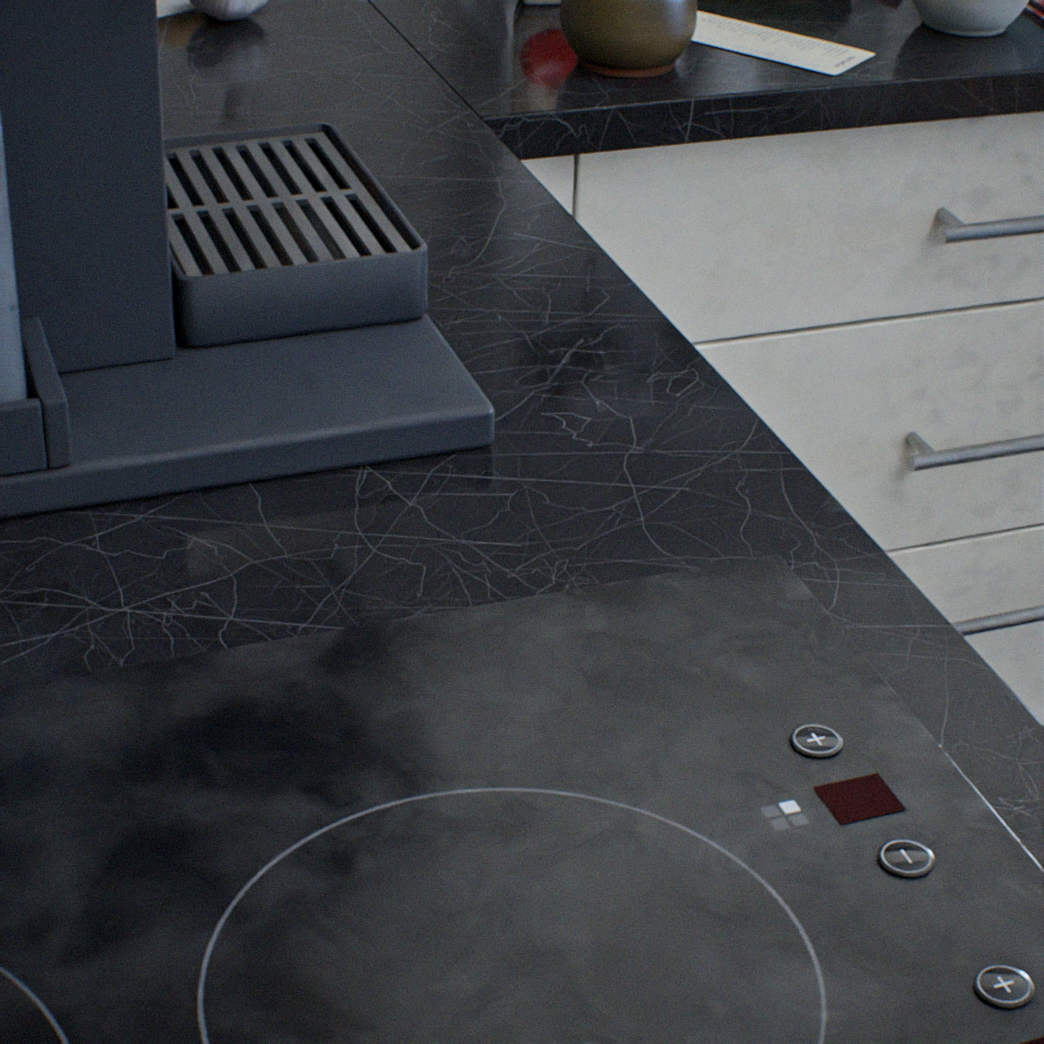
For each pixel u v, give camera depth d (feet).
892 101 4.264
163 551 2.613
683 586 2.555
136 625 2.471
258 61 4.224
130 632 2.458
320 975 1.956
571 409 2.967
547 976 1.965
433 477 2.791
